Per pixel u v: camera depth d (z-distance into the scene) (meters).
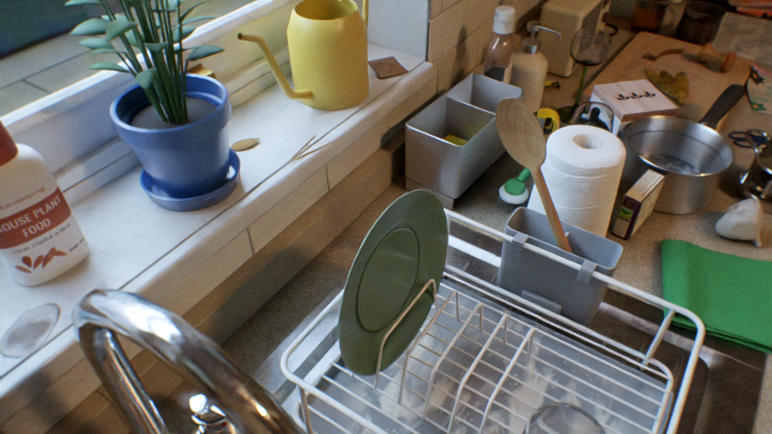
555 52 1.162
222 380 0.274
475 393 0.638
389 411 0.621
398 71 0.879
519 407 0.626
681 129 0.932
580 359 0.672
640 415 0.620
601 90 0.971
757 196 0.877
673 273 0.748
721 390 0.643
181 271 0.592
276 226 0.728
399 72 0.879
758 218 0.795
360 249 0.493
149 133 0.556
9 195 0.490
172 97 0.584
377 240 0.539
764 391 0.646
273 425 0.277
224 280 0.682
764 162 0.865
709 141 0.907
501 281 0.713
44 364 0.492
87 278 0.563
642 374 0.642
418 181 0.881
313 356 0.673
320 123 0.776
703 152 0.924
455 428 0.607
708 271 0.764
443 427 0.569
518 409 0.624
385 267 0.568
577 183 0.714
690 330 0.704
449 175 0.833
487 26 1.067
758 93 1.139
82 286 0.556
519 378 0.653
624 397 0.636
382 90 0.844
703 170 0.932
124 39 0.536
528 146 0.579
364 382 0.606
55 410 0.535
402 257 0.593
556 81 1.155
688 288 0.722
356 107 0.808
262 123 0.775
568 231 0.666
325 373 0.618
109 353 0.386
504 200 0.859
